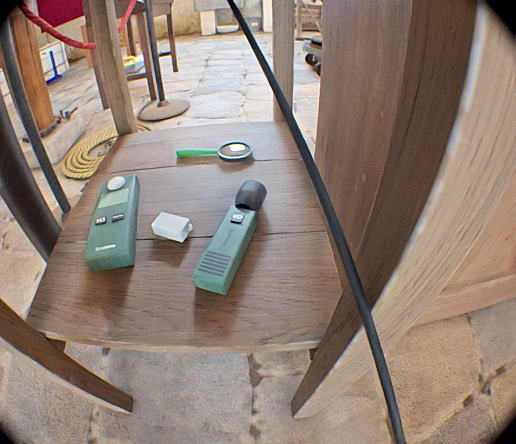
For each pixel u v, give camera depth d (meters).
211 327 0.277
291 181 0.439
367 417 0.446
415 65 0.076
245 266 0.330
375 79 0.317
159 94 1.402
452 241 0.097
